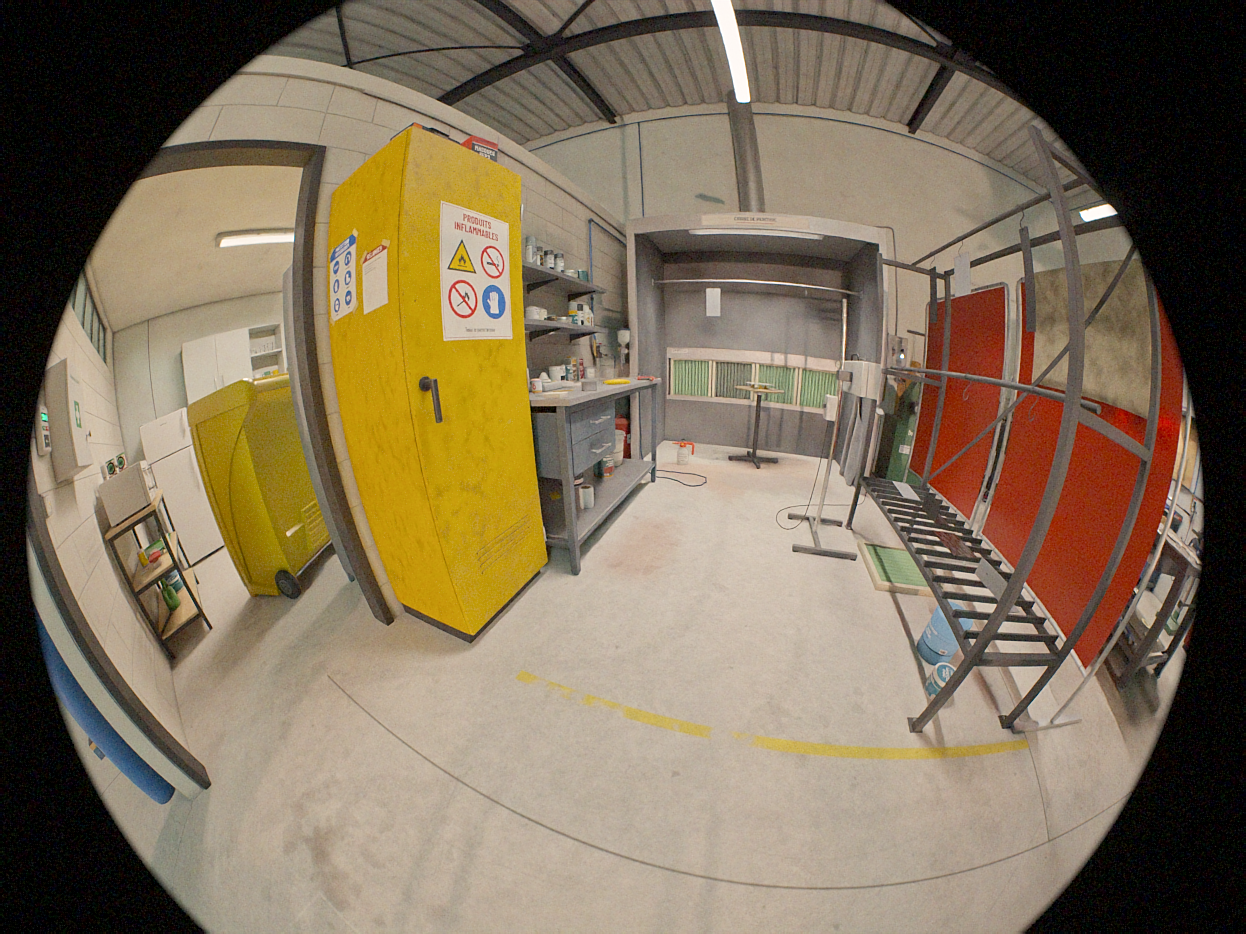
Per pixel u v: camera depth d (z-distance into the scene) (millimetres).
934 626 1007
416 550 1172
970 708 748
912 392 2439
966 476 1594
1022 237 330
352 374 935
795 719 949
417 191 614
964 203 1585
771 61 1160
